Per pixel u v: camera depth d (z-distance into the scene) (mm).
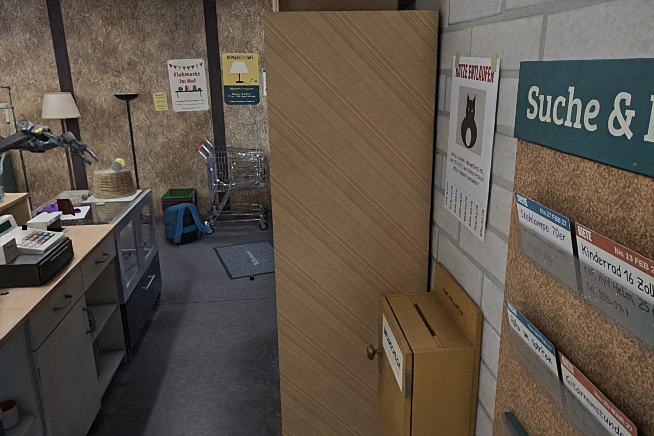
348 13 1007
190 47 6039
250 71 6174
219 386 3043
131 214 3437
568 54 608
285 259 1135
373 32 1021
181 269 4819
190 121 6269
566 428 621
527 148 684
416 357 897
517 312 675
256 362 3281
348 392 1244
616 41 524
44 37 5867
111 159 6305
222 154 6409
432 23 1027
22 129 3163
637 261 447
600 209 536
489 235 853
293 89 1037
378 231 1138
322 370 1221
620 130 491
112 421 2764
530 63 655
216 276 4642
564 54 616
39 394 2121
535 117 648
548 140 619
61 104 5725
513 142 755
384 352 1084
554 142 606
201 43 6038
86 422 2550
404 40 1031
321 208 1111
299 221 1114
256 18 6020
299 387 1228
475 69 876
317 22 1006
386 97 1059
